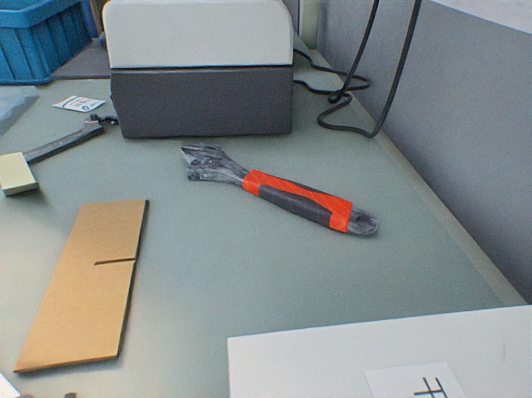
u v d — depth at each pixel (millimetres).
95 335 276
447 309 297
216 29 457
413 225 379
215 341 277
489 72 399
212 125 521
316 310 297
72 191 435
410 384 186
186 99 500
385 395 182
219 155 466
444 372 191
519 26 358
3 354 273
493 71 393
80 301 300
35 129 566
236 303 304
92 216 387
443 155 493
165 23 451
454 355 198
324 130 555
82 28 897
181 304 304
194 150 479
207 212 400
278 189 403
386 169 465
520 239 373
